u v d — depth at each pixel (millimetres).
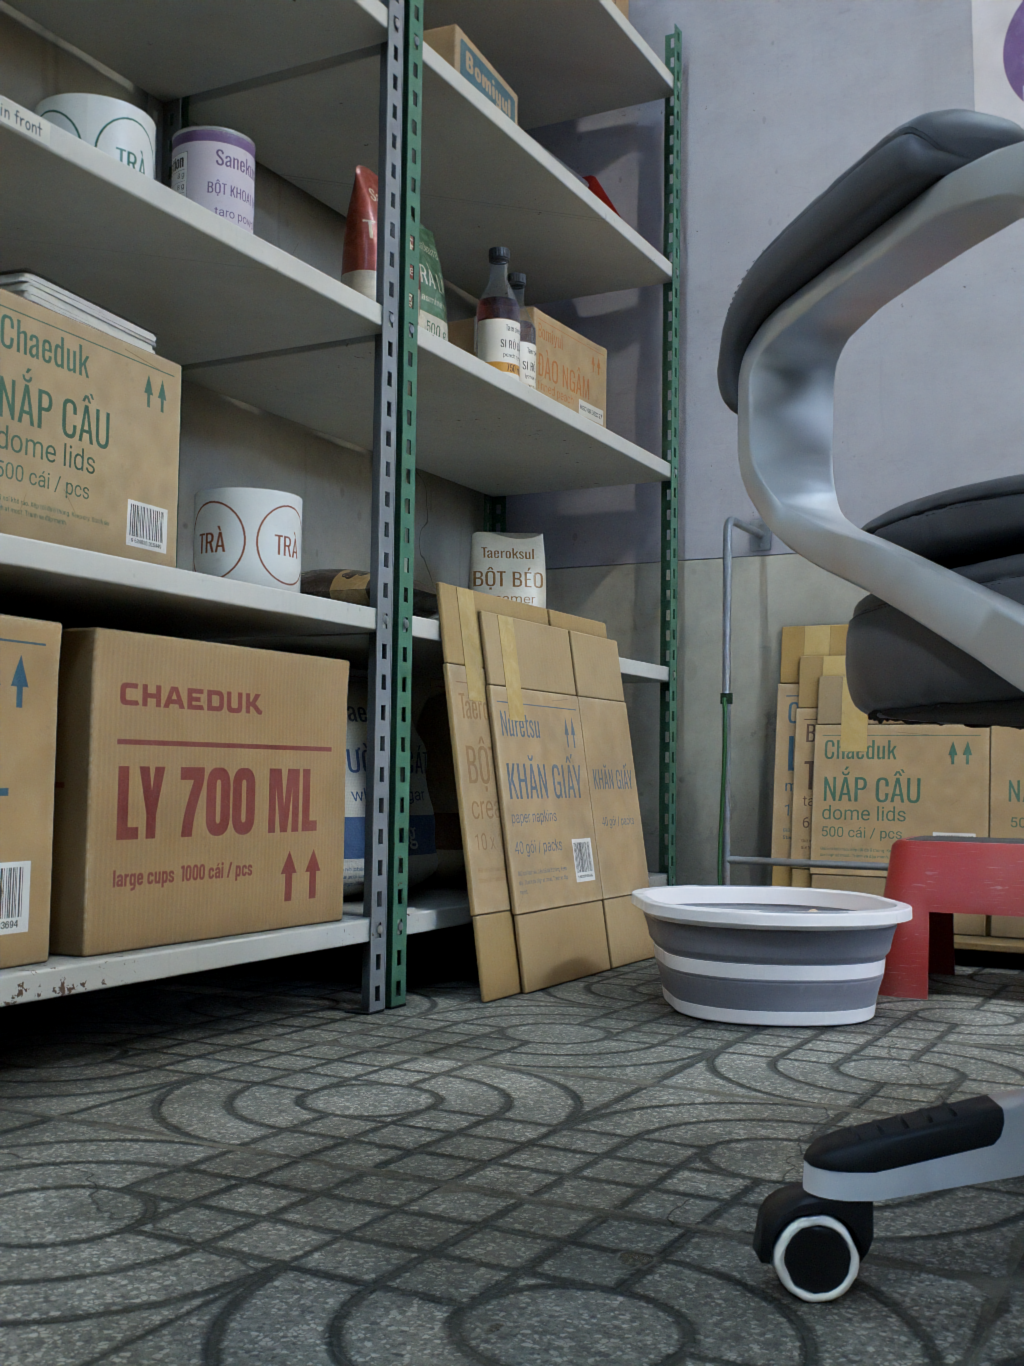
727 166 2826
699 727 2780
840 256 811
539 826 2091
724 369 934
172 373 1561
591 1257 904
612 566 2890
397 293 1875
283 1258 894
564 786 2189
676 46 2815
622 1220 979
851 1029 1738
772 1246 843
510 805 2021
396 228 1876
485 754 2000
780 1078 1449
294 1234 940
